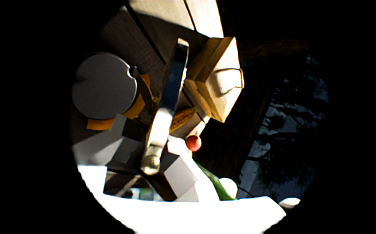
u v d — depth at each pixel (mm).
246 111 3121
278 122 27885
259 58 1946
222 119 488
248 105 3160
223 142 2888
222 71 344
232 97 495
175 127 322
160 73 280
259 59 2014
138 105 223
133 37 201
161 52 261
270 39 1677
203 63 326
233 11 1703
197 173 63
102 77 117
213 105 390
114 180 267
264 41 1741
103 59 112
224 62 335
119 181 280
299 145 4813
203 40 359
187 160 67
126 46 198
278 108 29314
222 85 375
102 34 157
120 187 288
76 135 173
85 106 112
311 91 28380
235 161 2564
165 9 226
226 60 341
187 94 390
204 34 352
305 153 4967
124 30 184
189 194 54
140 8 186
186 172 63
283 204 280
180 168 65
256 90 3336
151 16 210
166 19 238
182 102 382
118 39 182
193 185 55
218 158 2727
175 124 320
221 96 399
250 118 2964
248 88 3461
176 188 65
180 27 275
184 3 262
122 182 289
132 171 307
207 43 364
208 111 480
